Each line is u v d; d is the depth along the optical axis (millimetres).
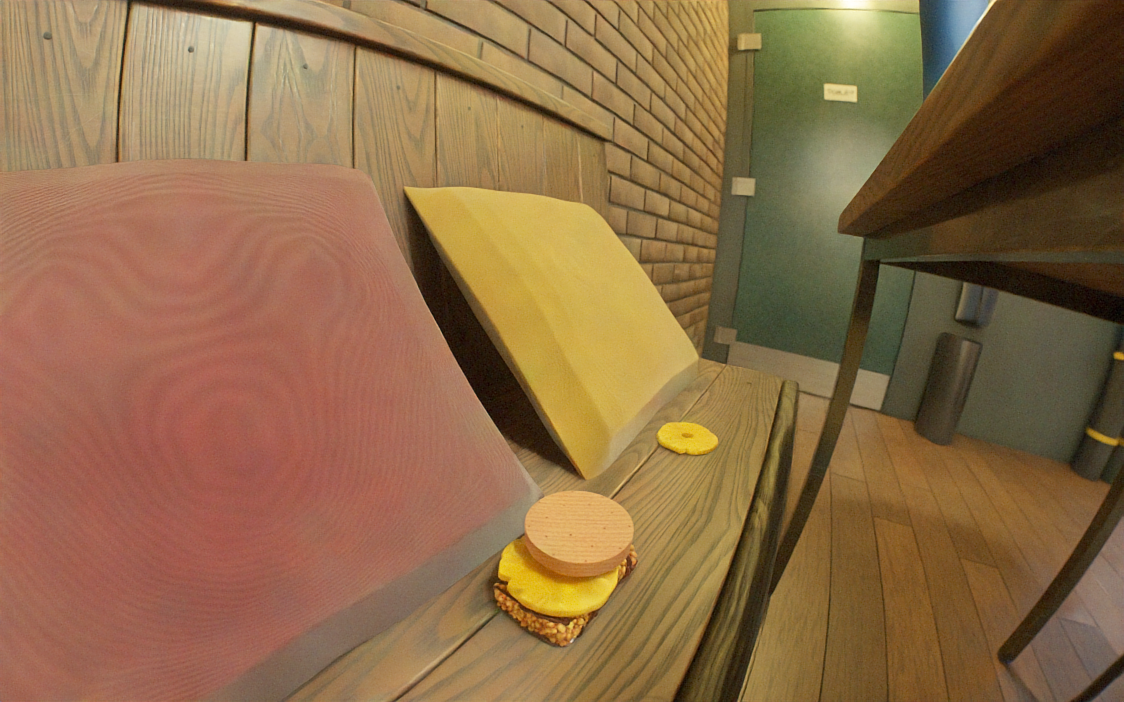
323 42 273
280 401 158
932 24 195
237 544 118
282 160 275
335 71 293
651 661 172
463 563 217
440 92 402
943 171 134
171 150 194
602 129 698
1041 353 1043
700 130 1392
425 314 264
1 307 71
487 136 478
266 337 167
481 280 376
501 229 391
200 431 125
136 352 116
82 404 91
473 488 224
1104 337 819
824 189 1546
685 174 1324
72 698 50
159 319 129
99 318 106
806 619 603
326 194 245
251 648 107
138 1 131
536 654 175
